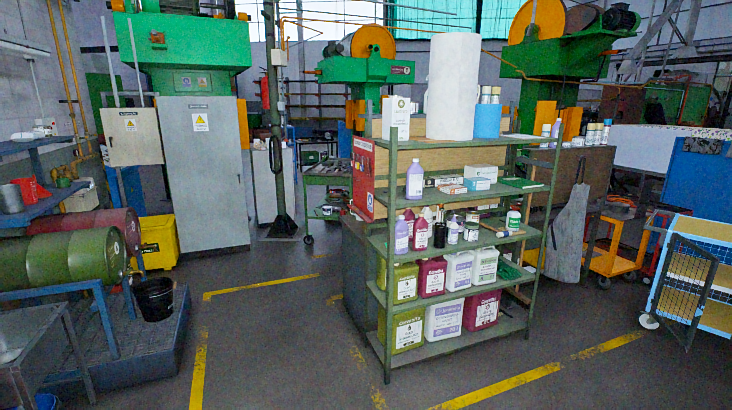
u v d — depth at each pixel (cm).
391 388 226.0
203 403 212.8
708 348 260.9
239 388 224.7
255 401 215.0
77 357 199.0
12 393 148.6
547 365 245.7
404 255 210.3
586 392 222.1
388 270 204.4
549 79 605.6
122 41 360.7
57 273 197.5
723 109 727.2
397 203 196.5
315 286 351.0
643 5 1282.5
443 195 213.8
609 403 213.5
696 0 751.0
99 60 540.0
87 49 629.8
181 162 374.8
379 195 212.9
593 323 292.8
